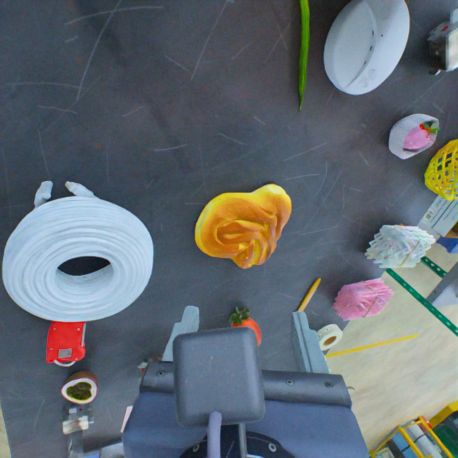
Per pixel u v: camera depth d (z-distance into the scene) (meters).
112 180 0.377
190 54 0.327
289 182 0.481
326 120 0.438
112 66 0.308
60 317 0.402
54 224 0.326
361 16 0.342
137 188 0.395
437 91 0.482
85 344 0.528
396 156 0.534
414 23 0.400
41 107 0.307
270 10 0.330
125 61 0.310
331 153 0.477
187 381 0.084
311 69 0.386
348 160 0.499
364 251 0.674
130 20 0.292
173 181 0.407
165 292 0.524
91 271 0.444
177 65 0.329
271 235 0.466
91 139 0.341
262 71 0.365
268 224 0.455
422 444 6.972
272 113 0.402
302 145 0.449
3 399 0.534
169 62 0.325
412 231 0.647
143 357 0.609
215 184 0.434
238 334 0.086
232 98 0.371
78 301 0.395
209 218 0.426
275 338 0.758
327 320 0.803
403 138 0.464
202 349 0.085
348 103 0.435
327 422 0.146
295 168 0.469
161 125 0.359
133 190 0.394
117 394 0.652
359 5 0.337
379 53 0.367
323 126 0.443
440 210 1.825
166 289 0.521
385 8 0.343
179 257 0.489
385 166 0.539
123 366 0.602
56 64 0.291
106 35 0.292
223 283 0.565
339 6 0.354
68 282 0.403
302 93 0.392
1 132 0.307
